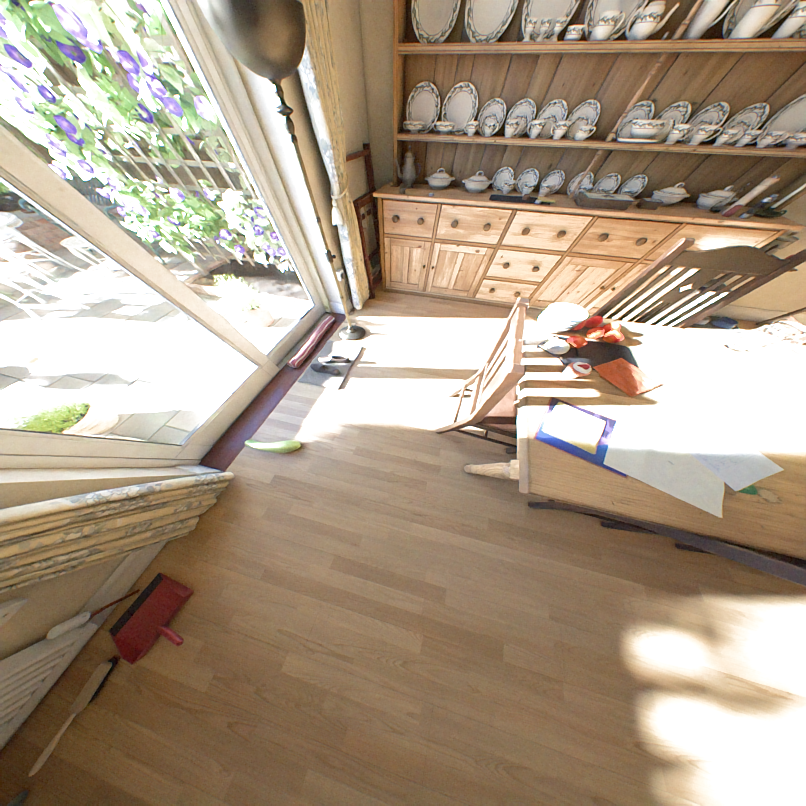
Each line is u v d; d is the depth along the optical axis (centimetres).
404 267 202.7
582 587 93.8
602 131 125.7
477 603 90.4
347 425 138.9
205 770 67.3
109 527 67.1
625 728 72.7
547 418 65.6
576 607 90.0
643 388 72.5
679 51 93.9
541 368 78.0
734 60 99.2
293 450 124.6
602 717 74.0
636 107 115.8
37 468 67.6
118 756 68.5
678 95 110.1
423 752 69.6
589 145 123.4
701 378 76.1
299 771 67.4
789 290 181.6
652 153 129.1
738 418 66.5
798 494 53.7
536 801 64.9
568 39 97.4
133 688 76.4
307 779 66.6
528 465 57.2
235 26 53.2
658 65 98.3
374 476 120.3
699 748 70.6
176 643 79.3
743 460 58.3
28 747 69.3
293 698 75.5
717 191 129.9
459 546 101.9
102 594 82.4
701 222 126.9
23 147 53.1
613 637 85.1
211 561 97.5
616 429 63.3
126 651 79.9
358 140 142.0
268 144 101.7
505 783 66.6
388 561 98.2
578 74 110.9
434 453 128.5
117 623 85.6
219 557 98.4
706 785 66.8
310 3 73.8
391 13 108.4
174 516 88.8
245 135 97.2
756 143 118.1
